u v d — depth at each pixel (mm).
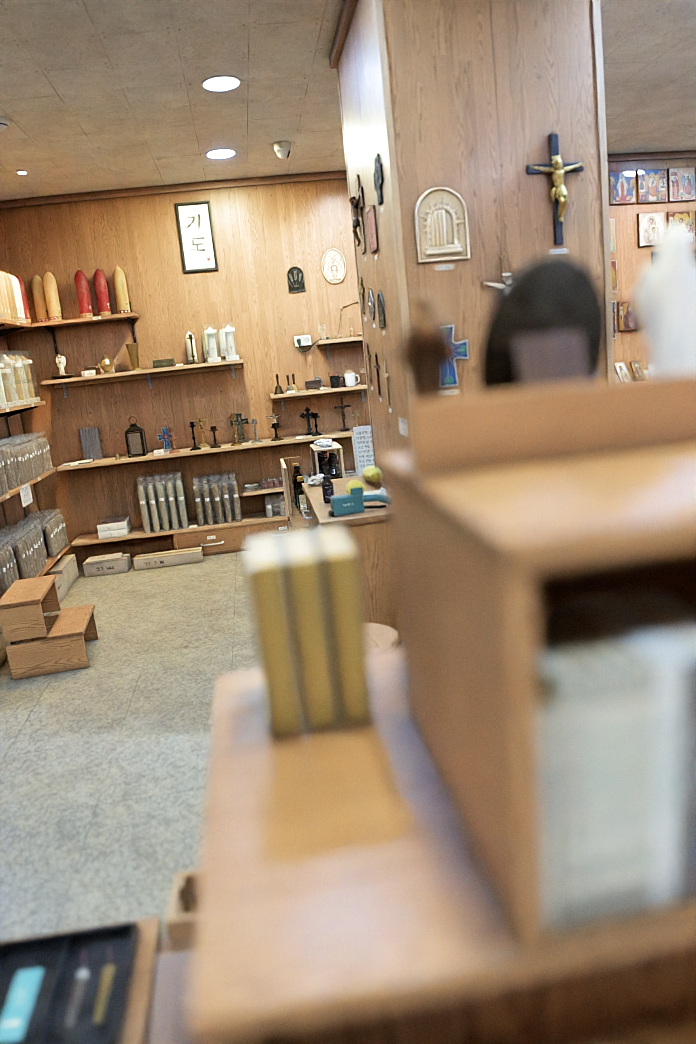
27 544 4516
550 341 754
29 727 3063
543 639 560
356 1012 502
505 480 624
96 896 2004
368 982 507
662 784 521
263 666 844
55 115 3582
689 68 3779
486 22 2427
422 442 672
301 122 4147
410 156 2491
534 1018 842
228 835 688
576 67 2498
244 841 677
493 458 685
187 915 1239
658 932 523
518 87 2487
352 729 863
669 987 861
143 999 1200
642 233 5760
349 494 2798
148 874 2079
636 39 3336
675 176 5697
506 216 2577
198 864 2103
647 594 630
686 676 503
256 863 645
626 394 689
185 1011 1019
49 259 5249
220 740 868
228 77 3346
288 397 5678
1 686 3519
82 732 2977
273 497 5848
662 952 847
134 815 2372
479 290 2621
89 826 2333
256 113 3911
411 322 726
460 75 2454
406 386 2679
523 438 684
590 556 450
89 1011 1176
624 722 504
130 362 5359
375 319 3137
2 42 2728
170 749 2776
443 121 2480
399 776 757
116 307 5384
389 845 651
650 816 526
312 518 3331
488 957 517
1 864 2176
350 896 593
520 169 2548
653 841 535
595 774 509
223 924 575
